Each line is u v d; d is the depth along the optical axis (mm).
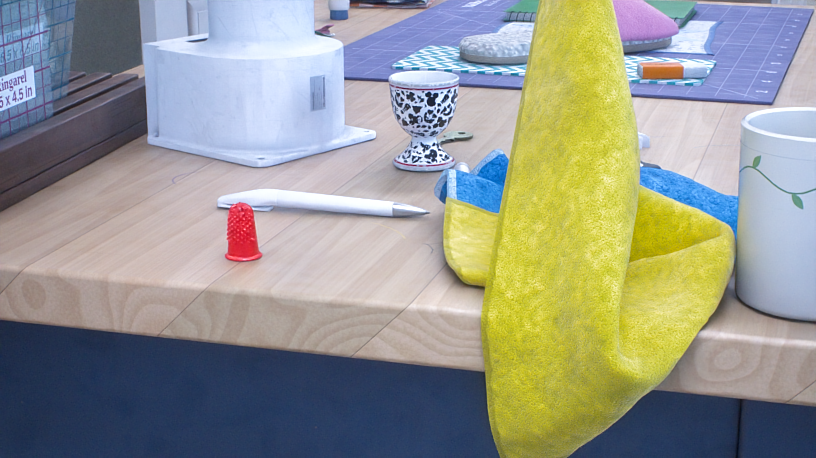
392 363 839
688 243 810
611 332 721
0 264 848
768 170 738
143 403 894
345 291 800
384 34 1632
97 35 3926
